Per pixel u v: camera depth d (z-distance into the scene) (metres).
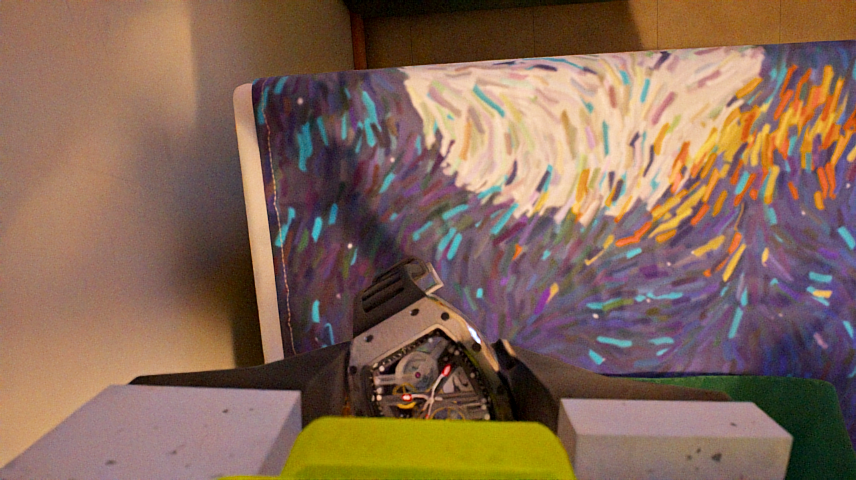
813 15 1.145
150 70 0.313
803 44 0.241
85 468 0.068
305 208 0.255
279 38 0.579
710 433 0.080
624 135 0.245
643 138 0.245
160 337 0.308
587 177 0.249
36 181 0.219
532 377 0.114
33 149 0.218
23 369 0.206
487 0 0.978
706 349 0.262
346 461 0.054
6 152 0.204
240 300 0.430
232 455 0.072
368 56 1.186
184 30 0.359
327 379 0.113
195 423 0.079
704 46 1.163
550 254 0.256
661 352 0.263
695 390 0.100
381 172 0.252
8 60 0.207
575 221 0.253
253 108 0.246
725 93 0.239
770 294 0.257
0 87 0.203
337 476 0.053
